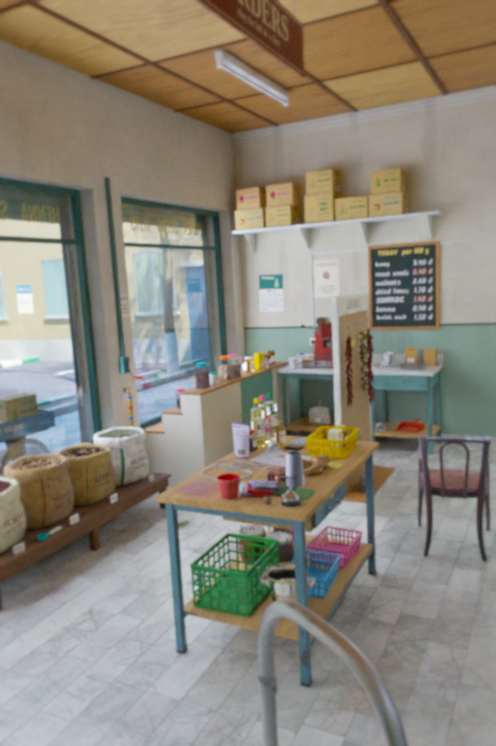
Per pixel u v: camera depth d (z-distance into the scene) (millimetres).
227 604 2980
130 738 2492
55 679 2891
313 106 6036
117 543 4361
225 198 6853
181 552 4153
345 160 6467
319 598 3081
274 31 3071
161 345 14281
